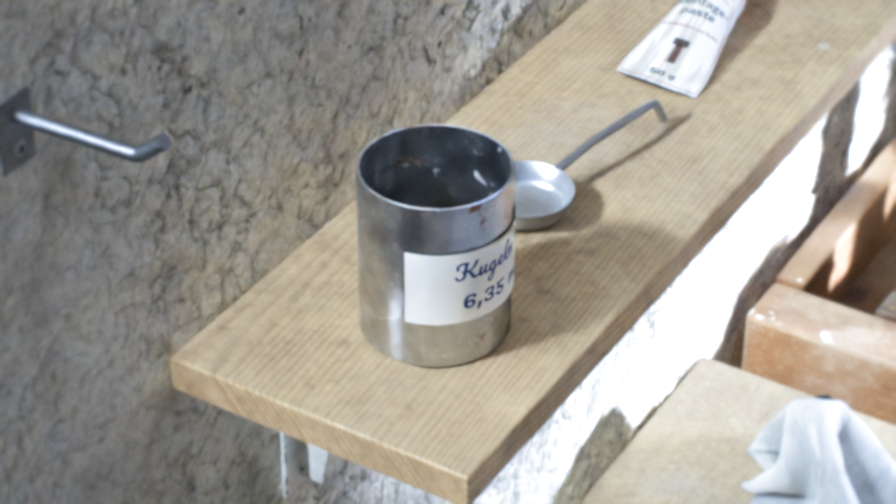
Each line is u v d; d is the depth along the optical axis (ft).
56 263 2.869
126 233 2.984
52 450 2.988
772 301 5.369
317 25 3.242
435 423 3.027
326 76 3.291
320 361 3.136
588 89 3.746
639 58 3.789
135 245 3.000
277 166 3.261
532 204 3.457
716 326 5.254
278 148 3.247
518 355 3.151
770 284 5.508
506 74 3.784
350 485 3.794
